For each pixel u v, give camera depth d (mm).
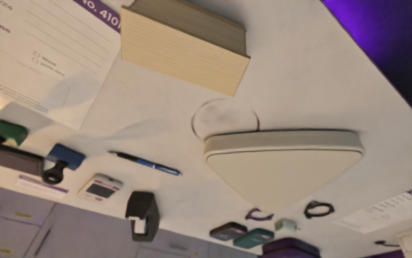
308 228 642
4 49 255
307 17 225
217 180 458
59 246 1348
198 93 295
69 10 224
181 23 179
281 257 675
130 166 425
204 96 299
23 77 282
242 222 620
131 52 180
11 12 225
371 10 1018
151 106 314
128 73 276
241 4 217
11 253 1207
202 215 589
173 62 186
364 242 716
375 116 321
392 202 512
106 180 443
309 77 275
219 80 197
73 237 1412
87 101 309
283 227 577
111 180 450
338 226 625
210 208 557
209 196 510
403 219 579
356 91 290
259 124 335
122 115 328
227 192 495
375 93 292
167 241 1763
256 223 623
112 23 232
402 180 444
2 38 246
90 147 384
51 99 307
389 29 1078
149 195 493
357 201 513
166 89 292
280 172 361
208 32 188
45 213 1389
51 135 363
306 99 300
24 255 1248
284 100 302
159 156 400
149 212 483
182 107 314
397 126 335
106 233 1534
